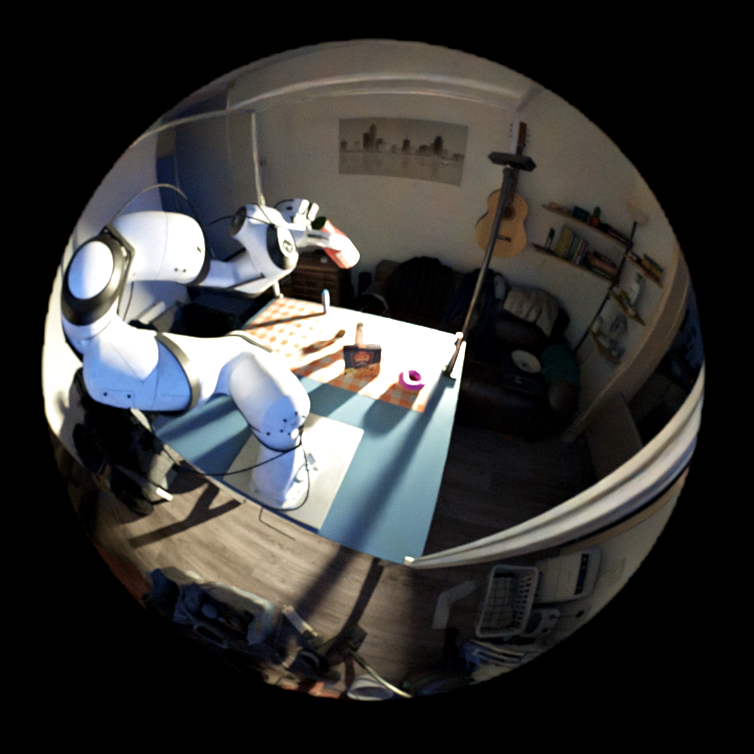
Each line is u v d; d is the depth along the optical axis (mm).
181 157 1662
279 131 1431
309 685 474
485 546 204
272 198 1912
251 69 779
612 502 75
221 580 985
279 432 376
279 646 747
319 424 764
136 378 224
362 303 1655
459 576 1103
